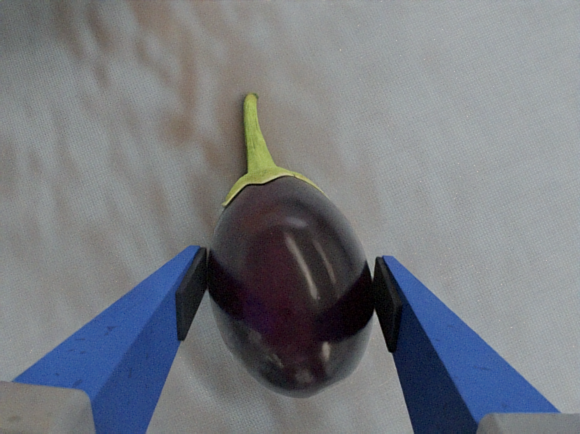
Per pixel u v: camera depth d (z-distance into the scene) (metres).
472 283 0.168
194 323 0.172
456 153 0.172
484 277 0.168
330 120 0.176
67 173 0.180
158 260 0.175
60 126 0.182
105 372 0.073
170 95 0.180
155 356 0.098
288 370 0.119
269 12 0.181
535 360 0.164
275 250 0.122
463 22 0.176
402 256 0.170
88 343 0.081
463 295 0.168
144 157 0.179
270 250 0.122
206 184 0.177
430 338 0.090
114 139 0.180
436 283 0.169
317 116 0.176
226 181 0.176
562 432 0.057
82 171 0.180
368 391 0.167
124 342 0.083
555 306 0.165
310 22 0.180
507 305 0.166
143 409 0.090
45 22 0.187
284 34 0.180
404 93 0.175
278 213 0.128
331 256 0.123
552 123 0.171
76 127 0.182
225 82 0.179
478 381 0.075
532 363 0.164
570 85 0.172
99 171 0.180
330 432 0.166
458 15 0.177
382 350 0.168
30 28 0.187
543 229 0.168
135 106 0.181
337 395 0.167
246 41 0.181
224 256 0.129
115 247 0.177
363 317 0.125
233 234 0.130
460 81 0.174
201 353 0.171
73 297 0.176
